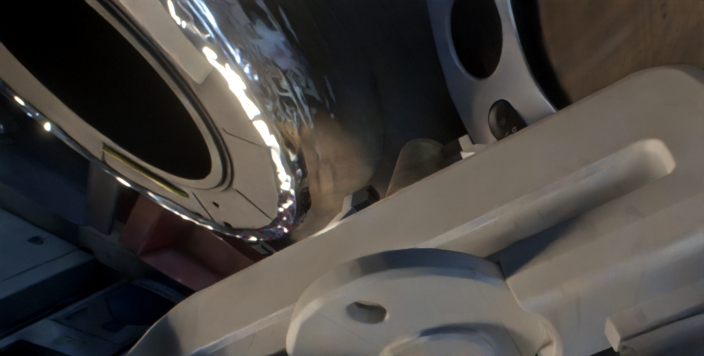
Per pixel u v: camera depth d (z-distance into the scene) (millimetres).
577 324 52
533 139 69
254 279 78
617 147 57
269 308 68
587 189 57
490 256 52
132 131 115
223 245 271
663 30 121
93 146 115
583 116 67
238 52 86
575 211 54
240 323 68
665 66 67
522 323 60
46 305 1619
